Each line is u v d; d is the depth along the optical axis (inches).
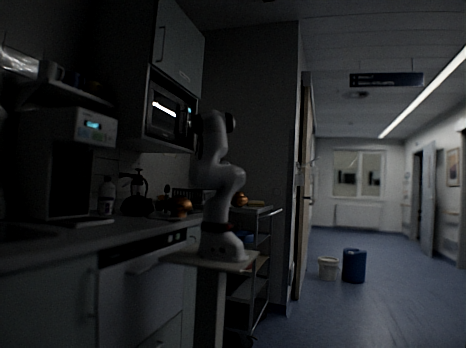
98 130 43.00
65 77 46.57
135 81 53.08
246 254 47.00
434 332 78.69
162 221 50.95
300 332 81.13
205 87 106.87
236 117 101.99
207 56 107.52
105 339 34.07
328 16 92.64
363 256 128.14
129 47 54.21
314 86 160.18
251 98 100.64
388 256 186.23
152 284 44.44
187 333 57.37
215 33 107.12
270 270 94.34
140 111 52.20
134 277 39.95
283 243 93.58
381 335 78.83
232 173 46.37
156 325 45.71
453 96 152.53
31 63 45.78
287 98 96.44
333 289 119.60
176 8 59.67
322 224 310.33
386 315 92.93
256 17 96.97
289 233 93.12
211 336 43.94
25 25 43.96
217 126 48.95
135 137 52.16
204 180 44.61
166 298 48.72
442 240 179.88
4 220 38.26
